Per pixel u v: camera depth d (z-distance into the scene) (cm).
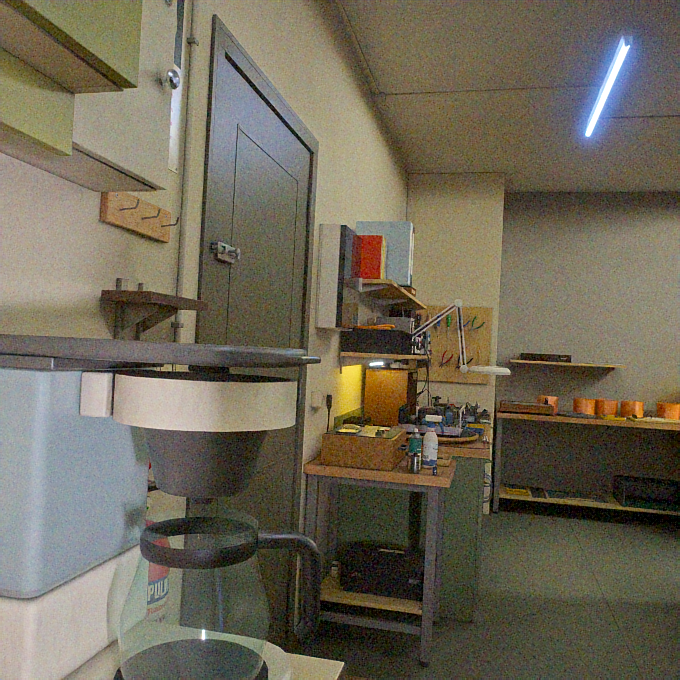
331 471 260.4
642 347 537.4
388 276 326.3
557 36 289.5
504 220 565.9
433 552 251.0
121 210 124.2
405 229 325.0
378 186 396.9
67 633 53.6
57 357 50.4
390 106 381.9
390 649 264.2
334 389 309.5
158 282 143.3
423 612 251.2
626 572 377.2
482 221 506.4
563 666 257.1
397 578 262.4
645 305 537.8
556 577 362.3
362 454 260.5
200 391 48.5
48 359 49.8
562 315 552.7
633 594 341.7
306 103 244.4
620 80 331.1
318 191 266.2
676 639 288.0
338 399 318.7
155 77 109.7
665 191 536.5
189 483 51.8
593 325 546.7
